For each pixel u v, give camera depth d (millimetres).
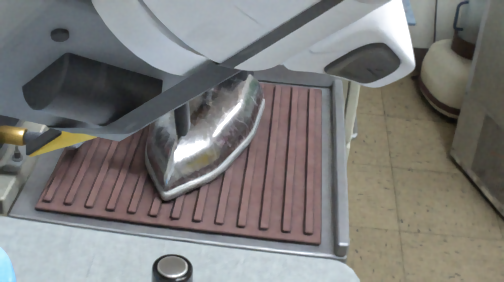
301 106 880
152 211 700
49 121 301
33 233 644
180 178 714
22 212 705
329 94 916
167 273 502
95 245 634
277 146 806
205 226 689
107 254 625
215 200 723
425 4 2690
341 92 890
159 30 224
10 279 467
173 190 714
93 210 704
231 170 760
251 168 764
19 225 653
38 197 726
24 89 269
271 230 686
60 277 599
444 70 2464
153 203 710
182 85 248
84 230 652
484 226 2026
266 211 704
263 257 627
